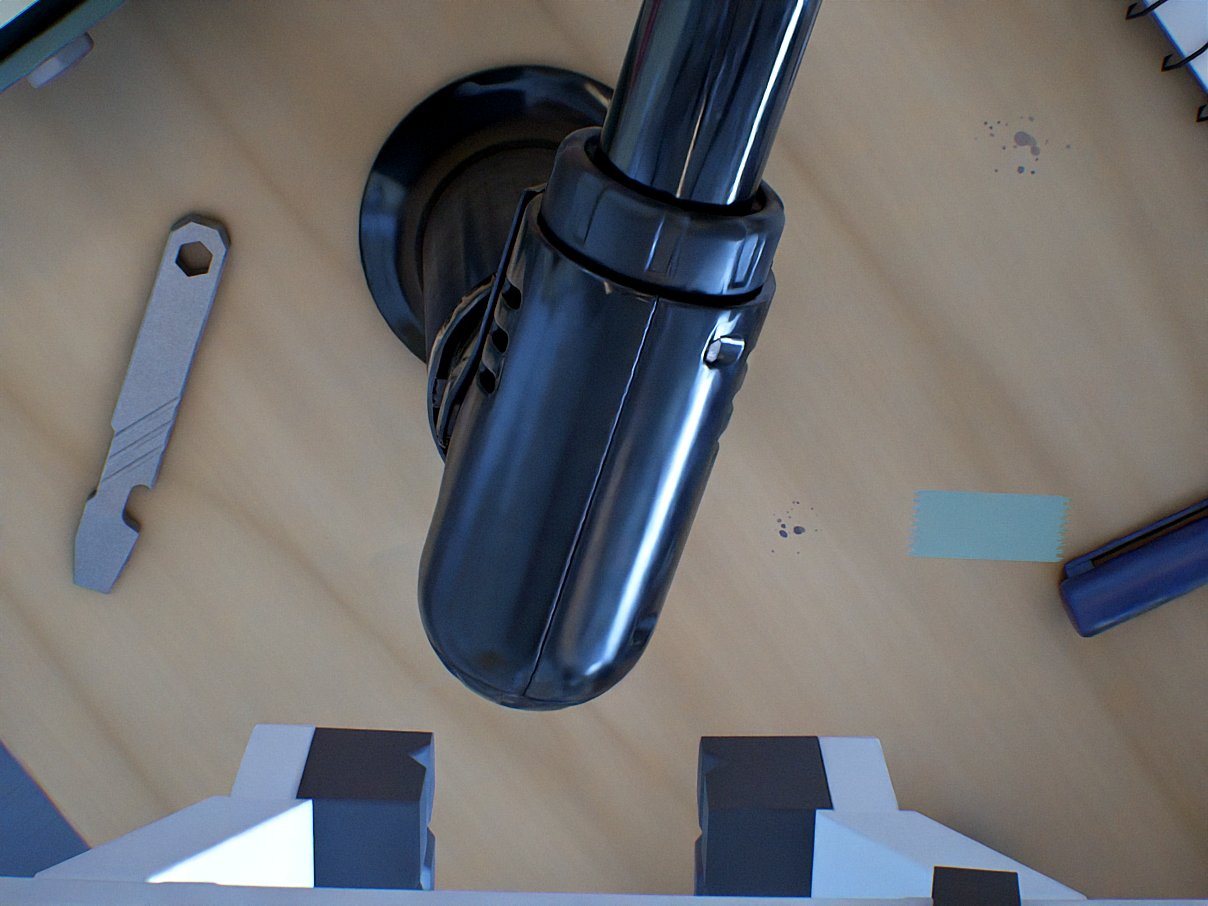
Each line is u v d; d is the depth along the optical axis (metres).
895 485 0.489
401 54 0.456
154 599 0.484
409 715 0.496
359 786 0.181
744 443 0.484
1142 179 0.474
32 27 0.400
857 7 0.460
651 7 0.293
